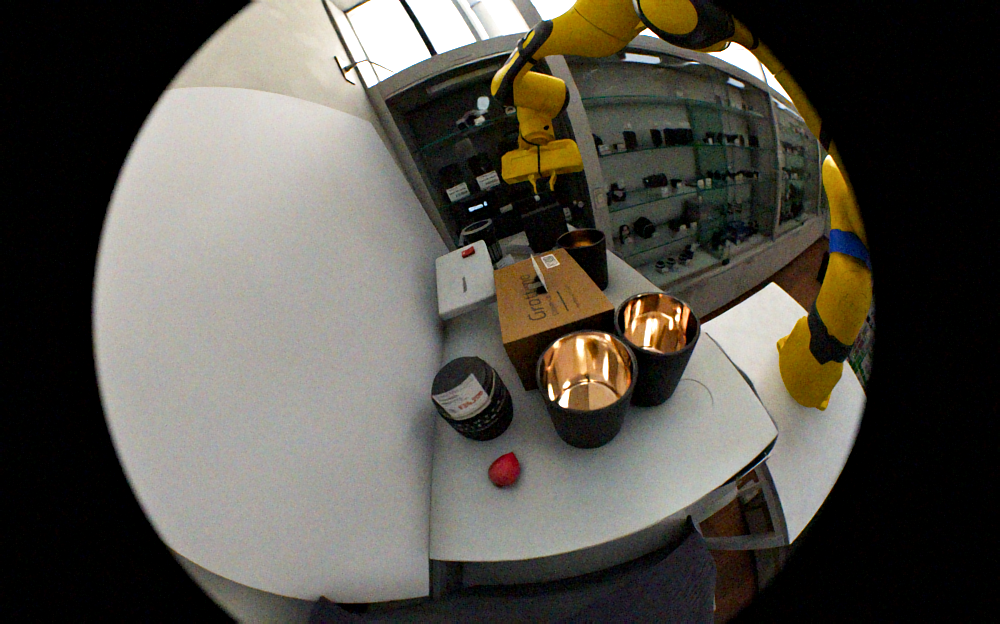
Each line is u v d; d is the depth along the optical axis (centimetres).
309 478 10.5
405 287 36.6
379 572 9.6
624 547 16.4
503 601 10.9
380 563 10.4
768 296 25.6
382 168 44.6
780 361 16.8
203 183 6.6
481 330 41.1
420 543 15.2
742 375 15.6
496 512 17.5
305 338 15.7
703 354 19.8
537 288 27.5
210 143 6.0
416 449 22.9
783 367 15.5
